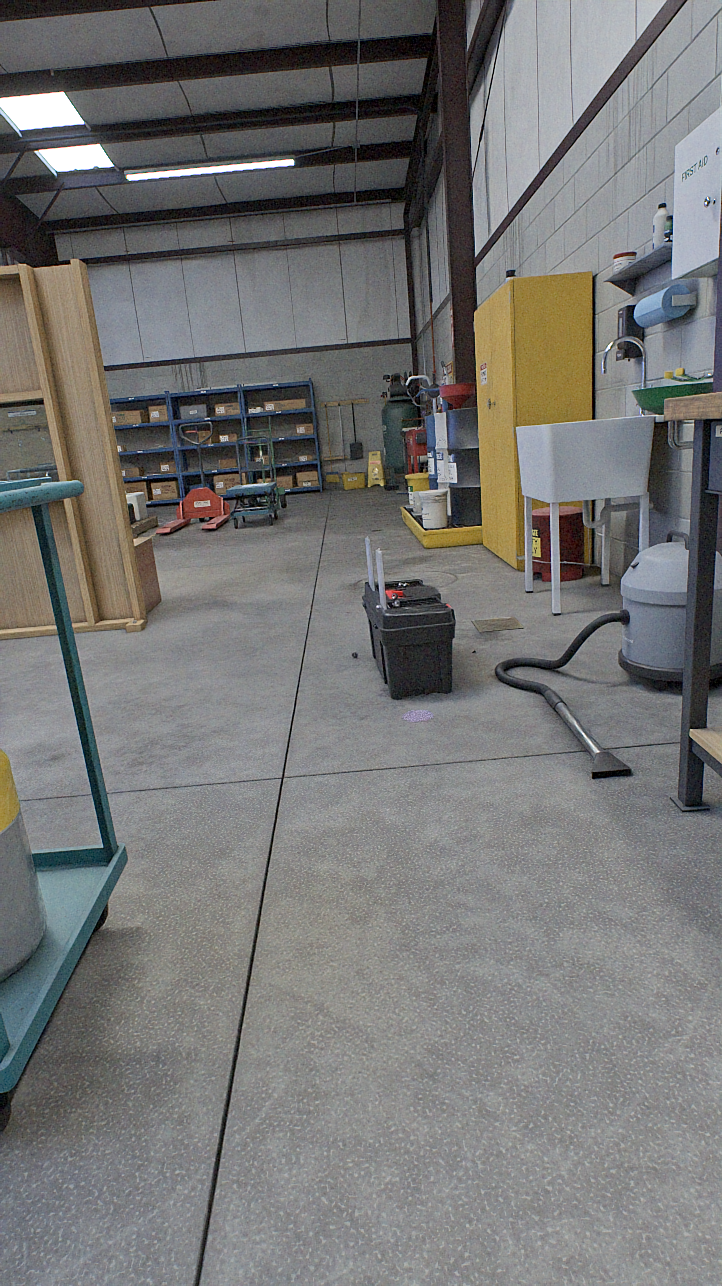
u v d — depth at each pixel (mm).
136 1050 1086
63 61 7792
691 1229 779
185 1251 803
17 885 1069
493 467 4738
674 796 1652
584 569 4231
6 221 10290
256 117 9078
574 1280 743
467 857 1501
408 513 6726
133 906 1437
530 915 1306
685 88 2773
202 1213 843
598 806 1650
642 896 1329
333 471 13002
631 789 1712
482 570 4471
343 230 12067
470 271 7039
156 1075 1038
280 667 2895
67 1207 863
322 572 4895
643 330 3357
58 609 1228
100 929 1375
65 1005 1189
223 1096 995
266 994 1175
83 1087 1029
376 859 1523
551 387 4037
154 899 1454
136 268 12173
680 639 2201
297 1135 929
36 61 7742
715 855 1430
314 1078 1011
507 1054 1021
